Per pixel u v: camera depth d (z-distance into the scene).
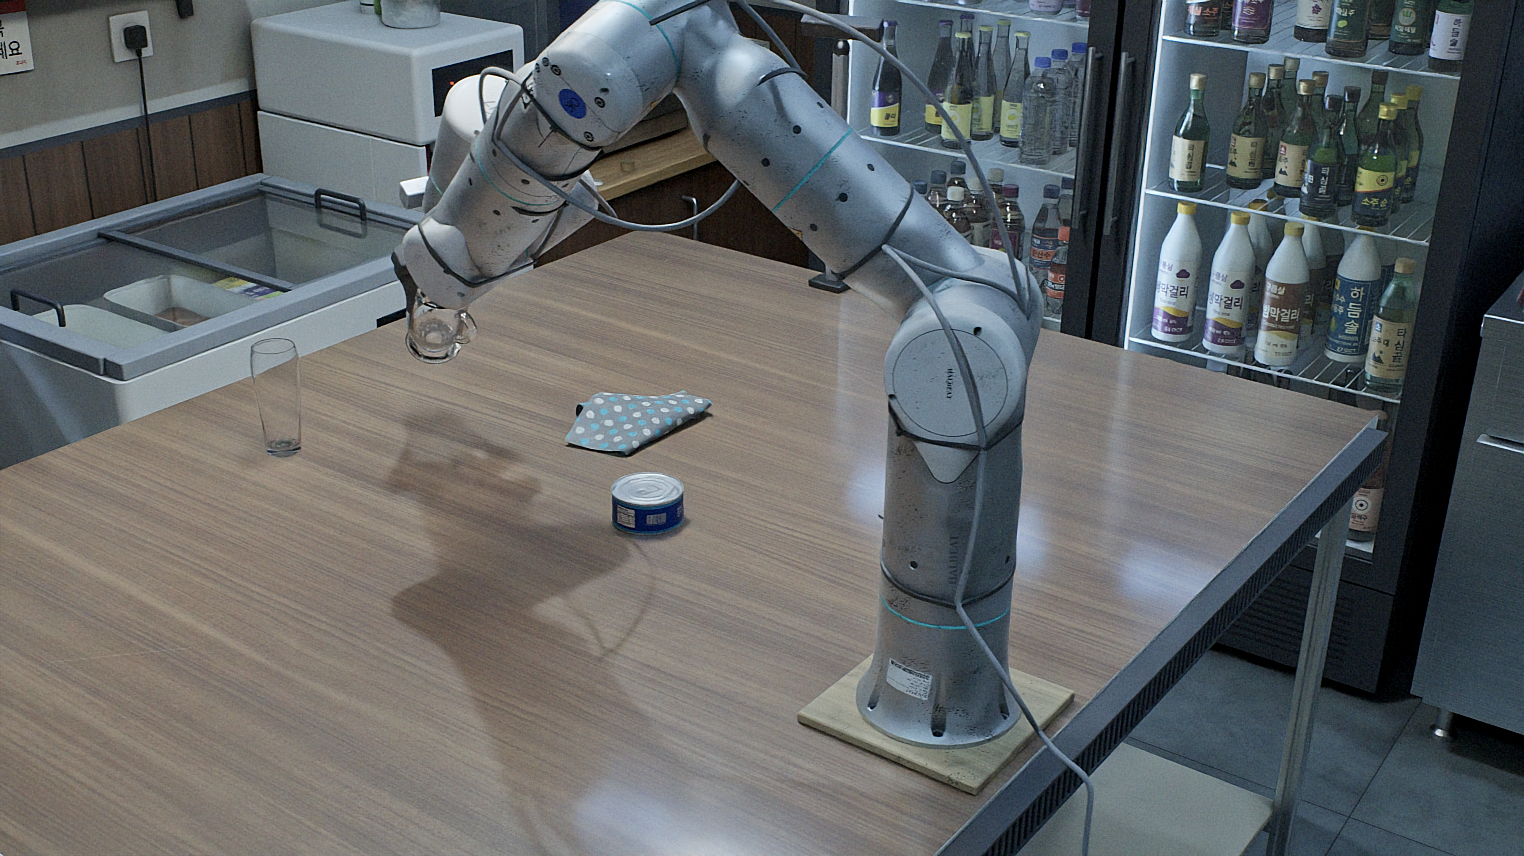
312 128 3.328
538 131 1.561
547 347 2.520
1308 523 2.087
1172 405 2.366
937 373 1.458
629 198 3.666
